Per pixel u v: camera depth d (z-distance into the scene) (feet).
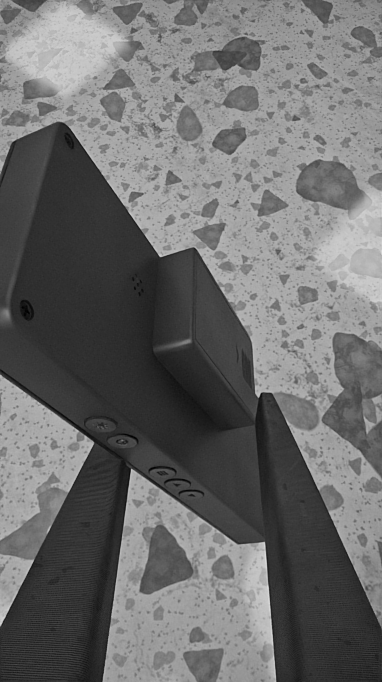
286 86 1.842
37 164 0.386
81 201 0.418
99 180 0.456
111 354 0.406
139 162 1.743
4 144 1.794
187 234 1.632
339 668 0.331
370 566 1.265
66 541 0.396
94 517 0.414
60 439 1.408
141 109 1.828
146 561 1.288
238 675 1.192
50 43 1.965
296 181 1.690
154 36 1.958
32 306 0.328
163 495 1.344
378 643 0.345
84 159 0.439
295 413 1.410
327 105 1.802
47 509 1.343
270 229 1.627
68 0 2.049
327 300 1.530
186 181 1.707
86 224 0.417
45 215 0.365
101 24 1.993
